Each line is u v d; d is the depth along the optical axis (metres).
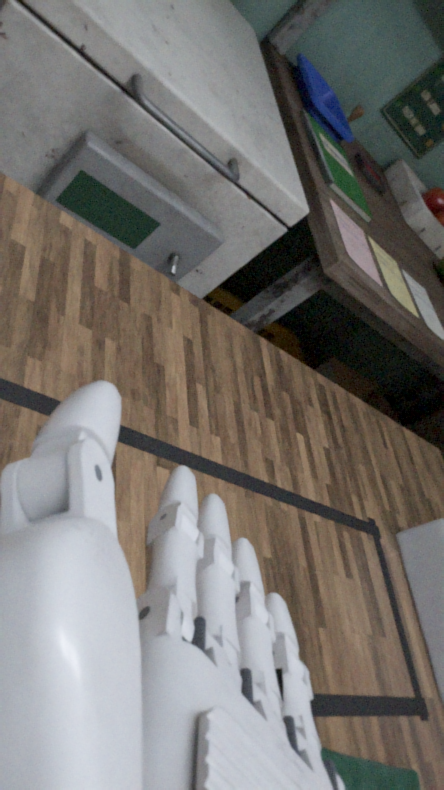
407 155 1.492
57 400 0.437
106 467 0.093
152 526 0.173
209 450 0.549
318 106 1.105
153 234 0.772
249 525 0.540
